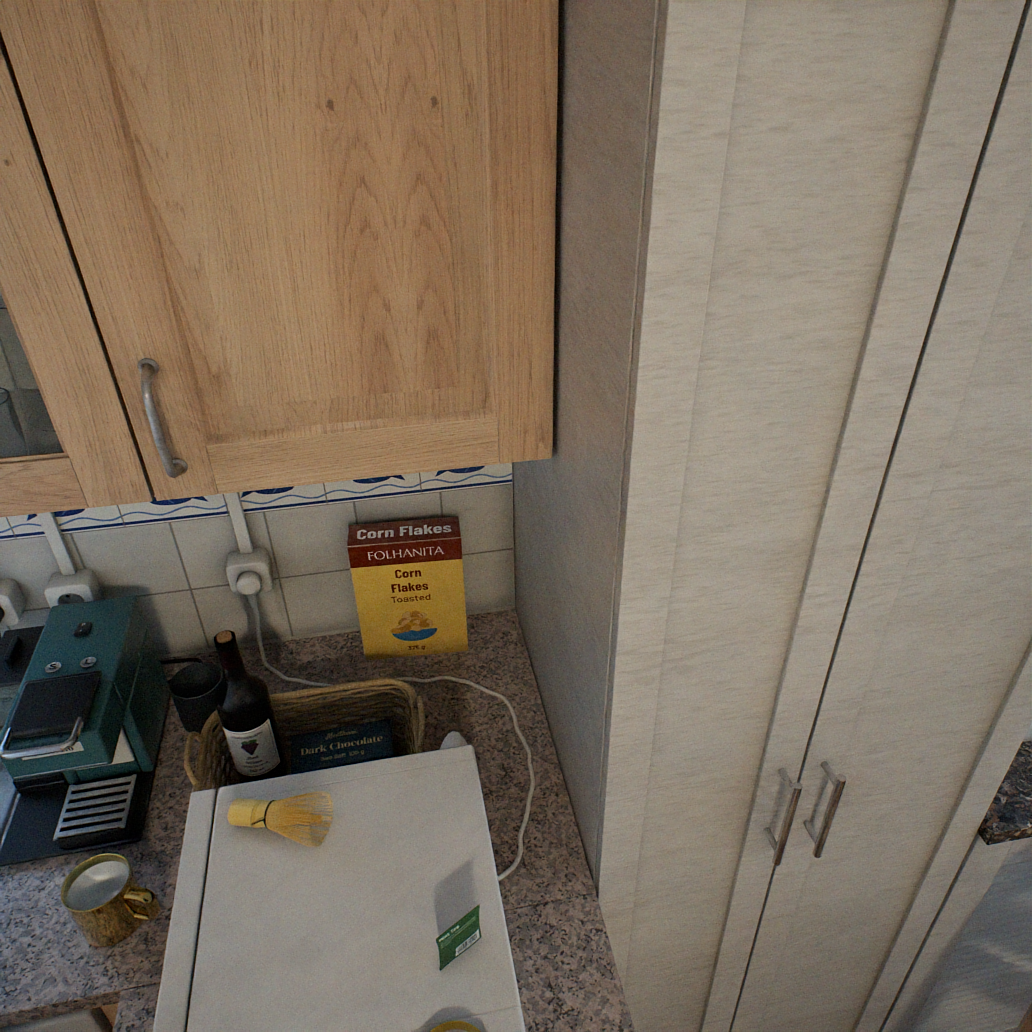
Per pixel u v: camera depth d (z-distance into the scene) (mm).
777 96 616
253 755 1250
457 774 1027
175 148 800
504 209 891
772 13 585
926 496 867
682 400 740
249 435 984
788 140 636
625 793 1059
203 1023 800
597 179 759
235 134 803
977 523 916
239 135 804
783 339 734
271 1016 804
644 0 597
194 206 831
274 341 924
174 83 771
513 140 854
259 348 925
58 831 1213
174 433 961
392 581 1446
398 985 826
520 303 954
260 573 1443
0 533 1352
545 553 1256
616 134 691
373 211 867
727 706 1013
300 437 995
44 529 1349
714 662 962
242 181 827
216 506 1401
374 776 1025
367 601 1465
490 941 860
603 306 788
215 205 835
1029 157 676
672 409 743
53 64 745
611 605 896
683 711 1002
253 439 985
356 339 941
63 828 1234
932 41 617
